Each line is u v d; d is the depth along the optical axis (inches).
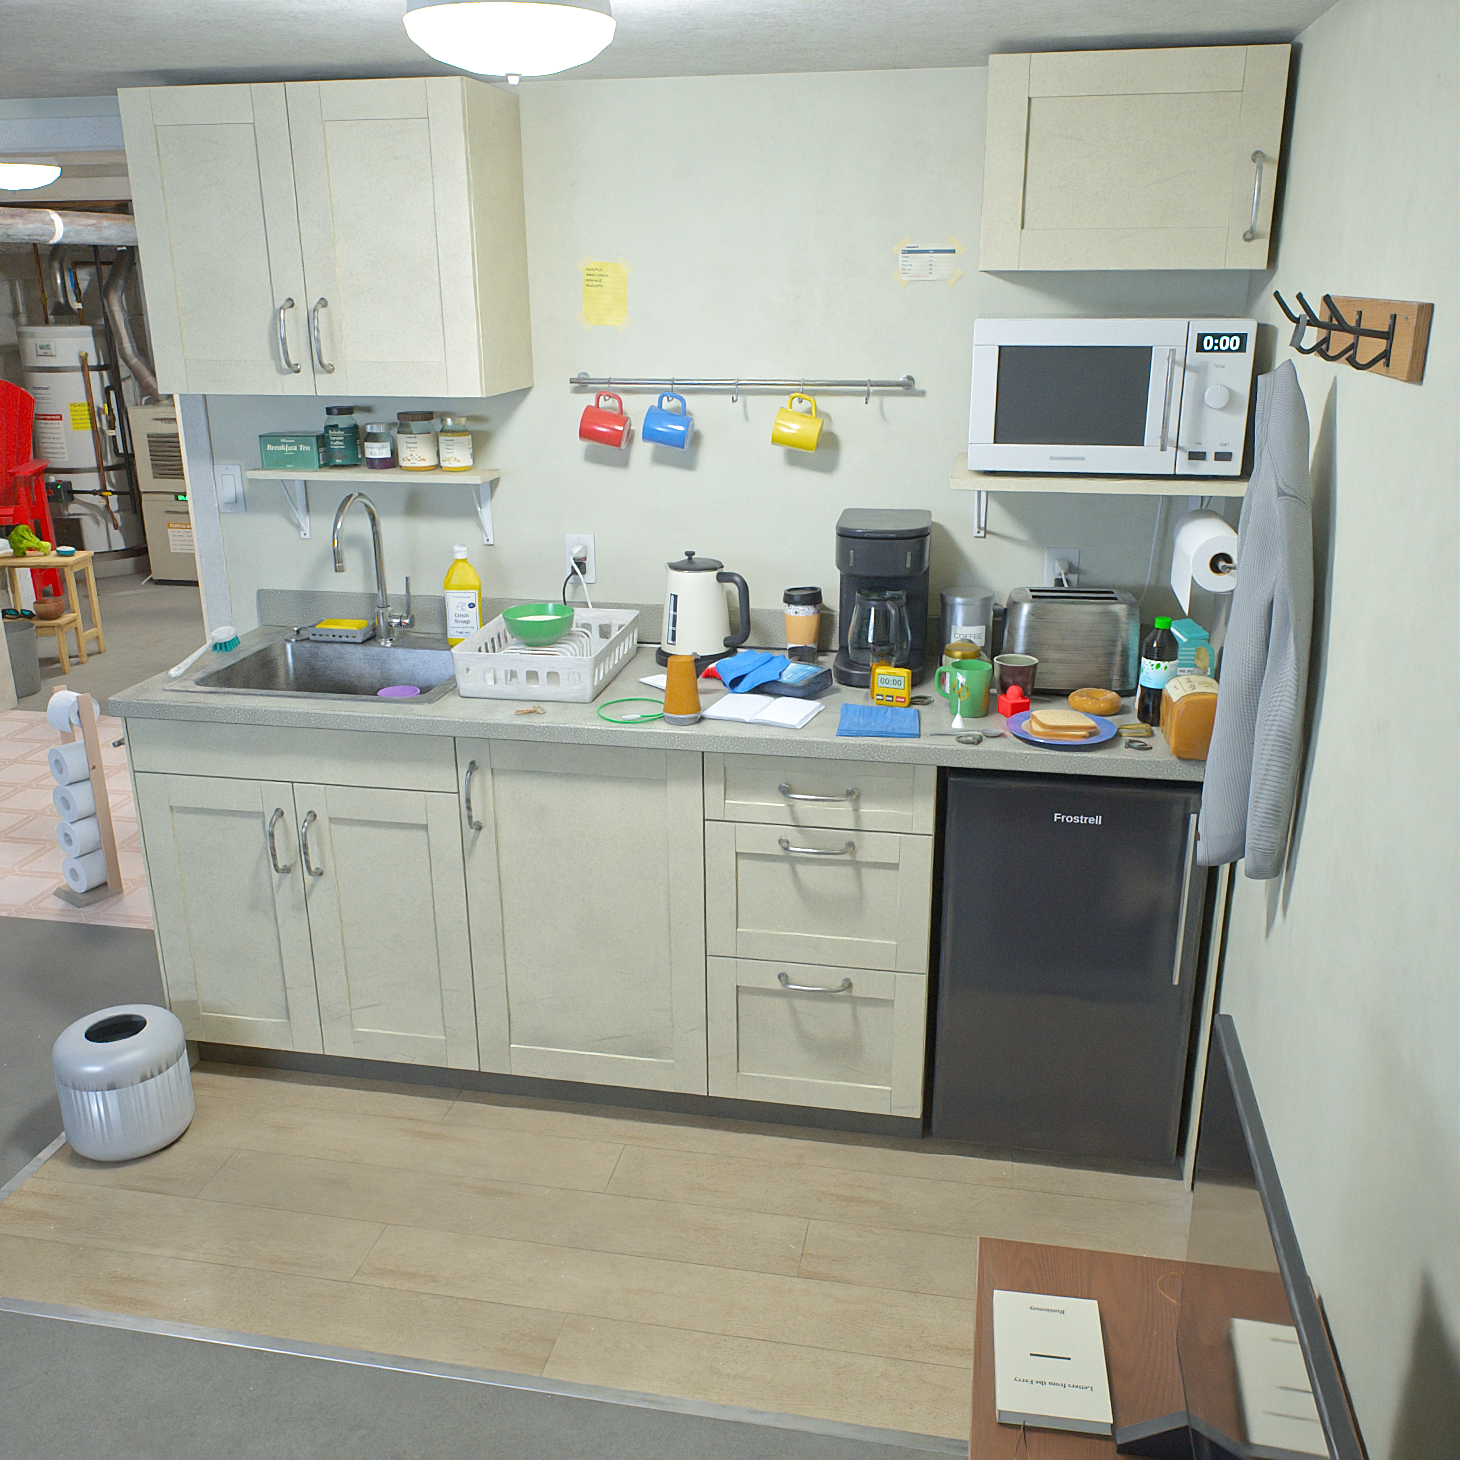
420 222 104.26
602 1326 92.17
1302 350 74.93
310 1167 108.81
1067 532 114.32
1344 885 67.94
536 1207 103.97
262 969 115.98
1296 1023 76.38
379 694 118.63
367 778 107.74
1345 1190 64.71
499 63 68.76
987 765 96.10
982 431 97.34
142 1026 115.16
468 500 123.63
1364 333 62.40
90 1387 87.38
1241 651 78.69
